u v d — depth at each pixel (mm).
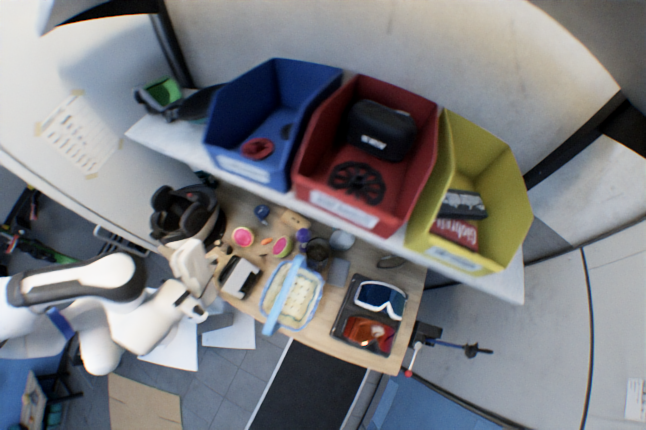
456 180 319
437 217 245
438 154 226
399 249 252
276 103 373
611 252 169
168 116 318
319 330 552
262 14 245
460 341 632
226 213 711
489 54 169
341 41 261
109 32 181
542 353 270
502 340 434
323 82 300
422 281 645
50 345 137
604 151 126
